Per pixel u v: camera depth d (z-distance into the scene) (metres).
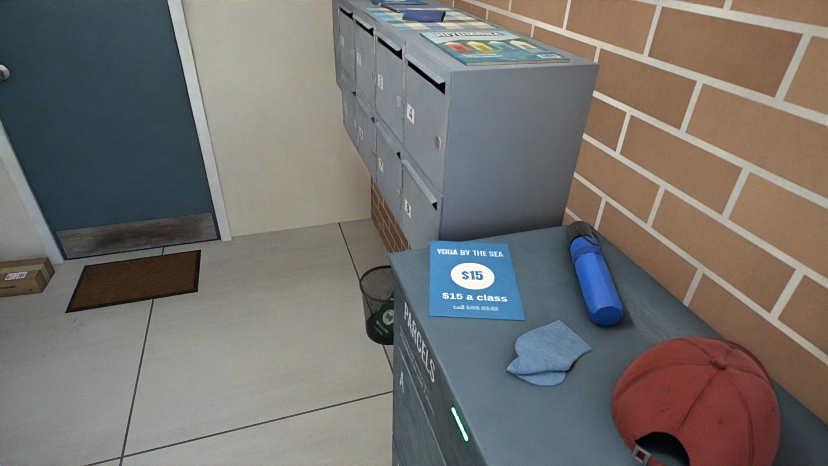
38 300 2.377
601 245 0.911
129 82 2.284
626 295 0.787
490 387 0.618
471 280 0.804
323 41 2.488
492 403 0.598
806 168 0.574
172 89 2.358
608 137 0.893
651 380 0.547
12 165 2.305
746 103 0.632
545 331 0.705
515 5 1.131
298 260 2.735
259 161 2.721
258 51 2.416
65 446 1.731
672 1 0.718
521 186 0.982
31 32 2.068
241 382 1.998
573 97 0.907
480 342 0.685
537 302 0.764
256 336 2.223
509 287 0.792
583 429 0.571
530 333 0.701
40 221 2.481
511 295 0.775
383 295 2.502
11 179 2.373
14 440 1.744
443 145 0.885
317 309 2.393
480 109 0.858
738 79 0.638
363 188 3.026
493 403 0.598
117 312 2.325
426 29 1.125
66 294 2.422
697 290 0.750
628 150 0.849
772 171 0.613
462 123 0.861
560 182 1.010
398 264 0.837
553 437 0.560
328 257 2.770
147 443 1.752
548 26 1.020
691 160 0.726
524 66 0.848
